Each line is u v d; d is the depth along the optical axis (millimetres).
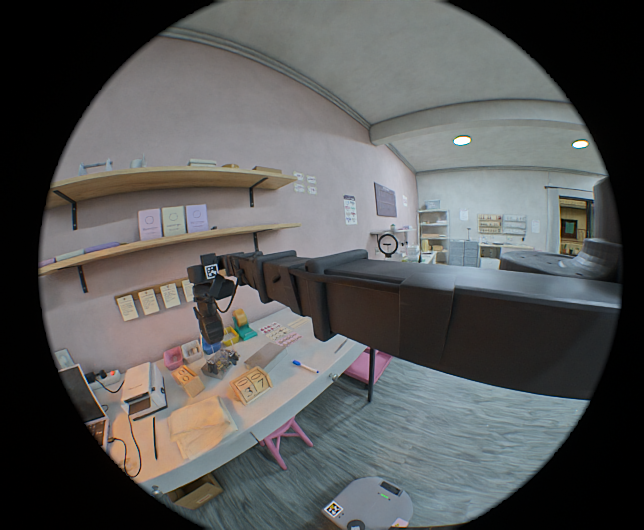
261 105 814
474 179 3031
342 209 1578
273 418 415
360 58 768
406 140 2257
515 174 2313
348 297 96
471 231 3405
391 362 1455
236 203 840
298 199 1174
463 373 56
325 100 1255
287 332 839
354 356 770
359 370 1330
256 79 720
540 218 2147
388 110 1515
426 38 450
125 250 333
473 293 52
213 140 662
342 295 99
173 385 412
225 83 586
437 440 626
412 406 940
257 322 955
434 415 814
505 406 629
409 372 1284
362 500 322
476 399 805
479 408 723
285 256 198
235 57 543
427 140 2163
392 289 70
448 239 3513
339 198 1532
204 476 389
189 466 180
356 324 96
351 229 1714
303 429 858
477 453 431
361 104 1431
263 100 813
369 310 88
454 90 940
